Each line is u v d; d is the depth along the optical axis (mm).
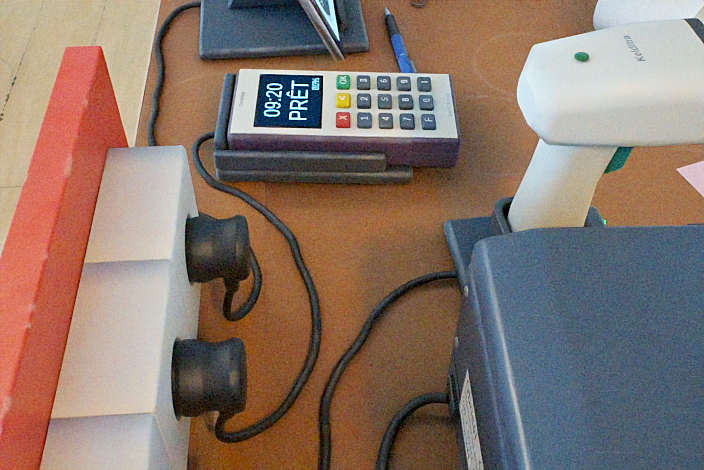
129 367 329
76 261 358
